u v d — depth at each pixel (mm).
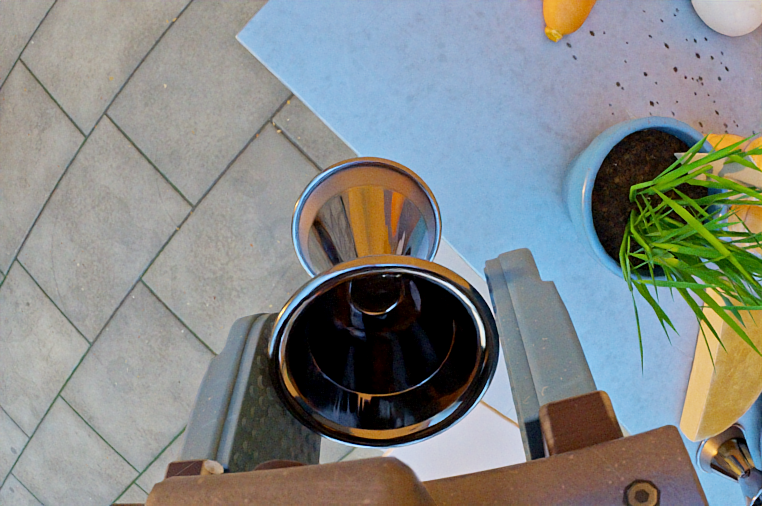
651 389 369
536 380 75
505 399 1288
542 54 322
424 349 127
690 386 362
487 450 533
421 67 329
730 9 271
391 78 332
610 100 326
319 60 331
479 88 330
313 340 117
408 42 326
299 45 330
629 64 319
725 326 324
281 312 97
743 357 329
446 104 333
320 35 328
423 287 123
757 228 298
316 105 338
